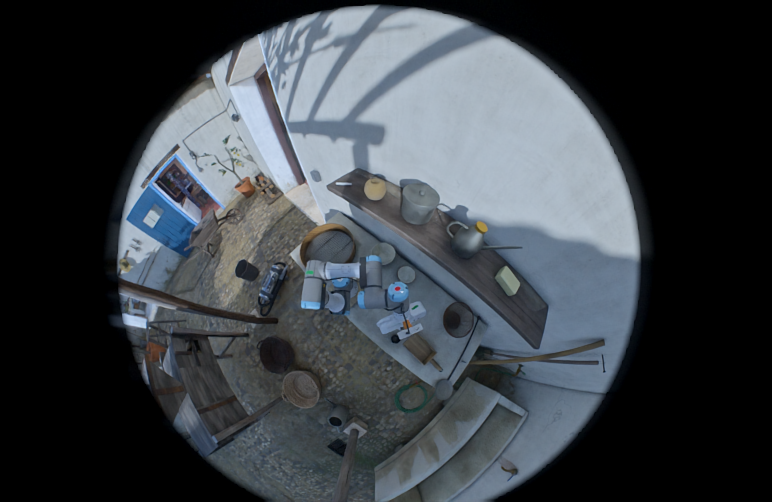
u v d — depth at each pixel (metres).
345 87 0.265
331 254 0.967
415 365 0.690
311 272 0.443
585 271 0.158
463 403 0.845
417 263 0.922
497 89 0.096
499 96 0.106
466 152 0.269
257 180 2.701
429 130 0.283
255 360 1.232
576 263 0.180
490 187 0.293
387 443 0.894
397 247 0.954
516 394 0.783
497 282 0.370
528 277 0.362
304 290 0.423
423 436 0.784
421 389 1.206
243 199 2.513
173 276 1.580
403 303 0.405
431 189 0.393
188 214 1.673
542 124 0.088
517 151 0.173
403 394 1.188
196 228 1.462
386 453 0.819
